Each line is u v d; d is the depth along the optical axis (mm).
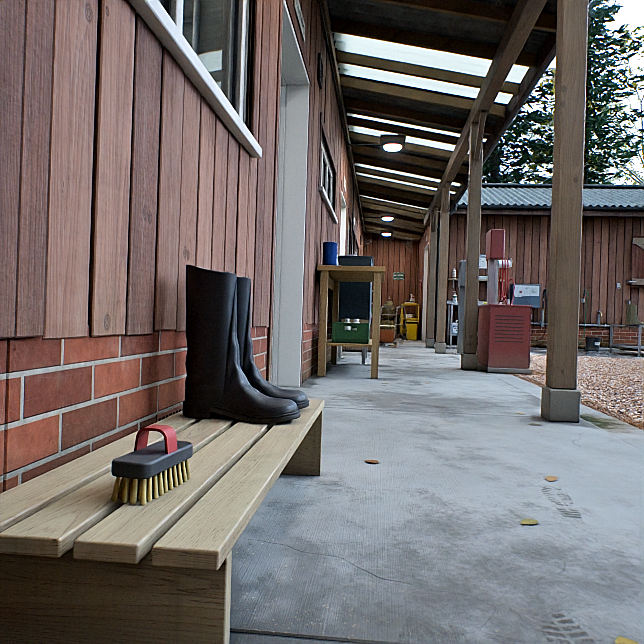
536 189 13977
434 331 10750
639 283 11951
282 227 4016
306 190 4030
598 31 20710
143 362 1365
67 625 686
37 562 689
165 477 827
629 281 11961
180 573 672
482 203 11968
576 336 2895
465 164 8400
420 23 4829
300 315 4004
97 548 642
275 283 4009
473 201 5933
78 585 684
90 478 900
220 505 779
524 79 5228
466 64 5368
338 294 6038
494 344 5648
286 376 4013
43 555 649
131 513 737
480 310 6192
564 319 2900
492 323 5650
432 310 10708
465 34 4813
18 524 686
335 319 6041
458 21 4661
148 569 676
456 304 11894
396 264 16361
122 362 1253
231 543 684
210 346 1417
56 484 848
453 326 12051
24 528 674
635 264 11984
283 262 4016
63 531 669
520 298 12021
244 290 1584
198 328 1421
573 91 2896
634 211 11600
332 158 5873
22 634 691
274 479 962
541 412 3024
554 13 4205
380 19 4880
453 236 12471
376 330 4725
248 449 1176
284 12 3056
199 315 1417
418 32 4979
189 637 671
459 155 7133
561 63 2913
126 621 679
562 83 2903
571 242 2897
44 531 667
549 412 2895
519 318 5625
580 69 2893
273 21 2714
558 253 2903
